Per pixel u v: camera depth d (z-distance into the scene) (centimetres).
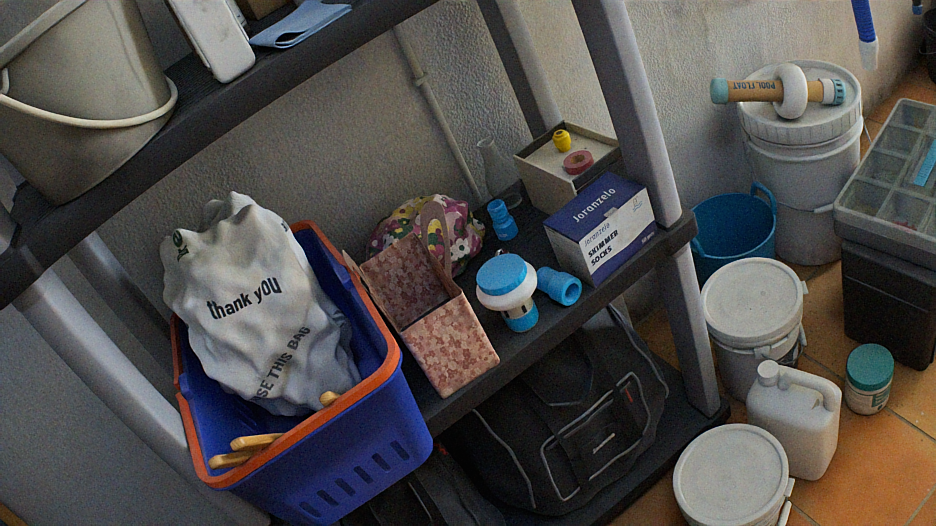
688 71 154.4
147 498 126.3
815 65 157.0
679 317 123.6
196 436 82.5
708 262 152.9
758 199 158.7
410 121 124.5
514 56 117.7
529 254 117.6
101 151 60.0
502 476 122.3
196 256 85.1
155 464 124.6
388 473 88.1
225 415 96.0
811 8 169.1
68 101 55.5
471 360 98.2
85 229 63.6
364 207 126.6
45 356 105.0
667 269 116.4
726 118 166.7
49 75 53.0
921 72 207.7
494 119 133.0
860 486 117.0
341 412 76.5
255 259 89.1
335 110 116.8
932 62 195.1
